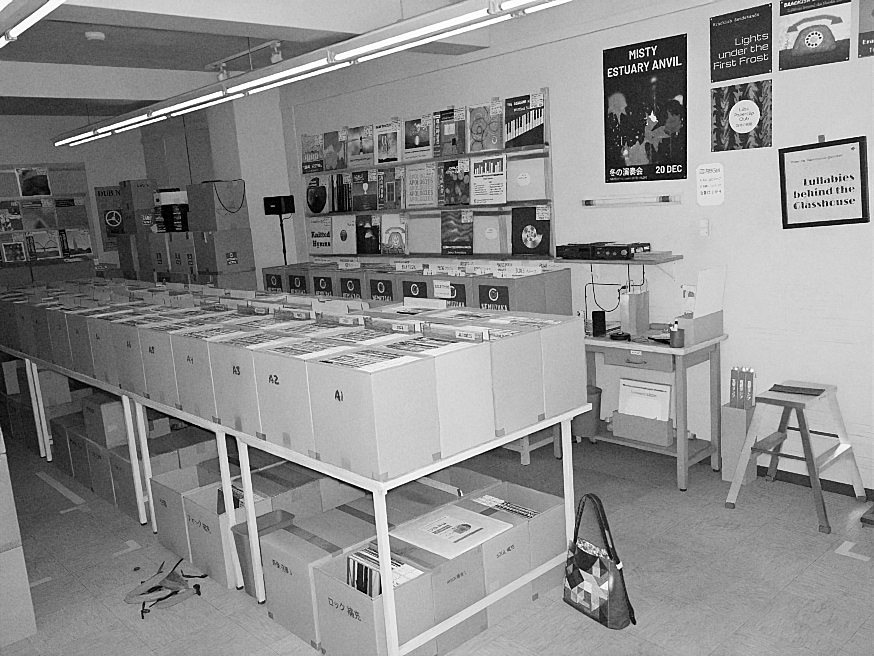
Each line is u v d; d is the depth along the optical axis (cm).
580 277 468.3
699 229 405.0
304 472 363.6
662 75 406.0
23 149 815.4
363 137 590.8
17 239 814.9
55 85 559.9
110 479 426.9
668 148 410.7
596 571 279.8
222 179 679.0
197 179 813.2
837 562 311.5
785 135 365.4
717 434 410.1
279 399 264.7
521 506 309.6
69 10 330.9
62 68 562.1
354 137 599.1
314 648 278.3
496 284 438.6
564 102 454.7
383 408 227.1
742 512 363.6
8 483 290.6
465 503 313.5
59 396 534.4
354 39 410.4
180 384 324.4
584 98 444.0
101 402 424.4
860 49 335.6
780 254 376.9
